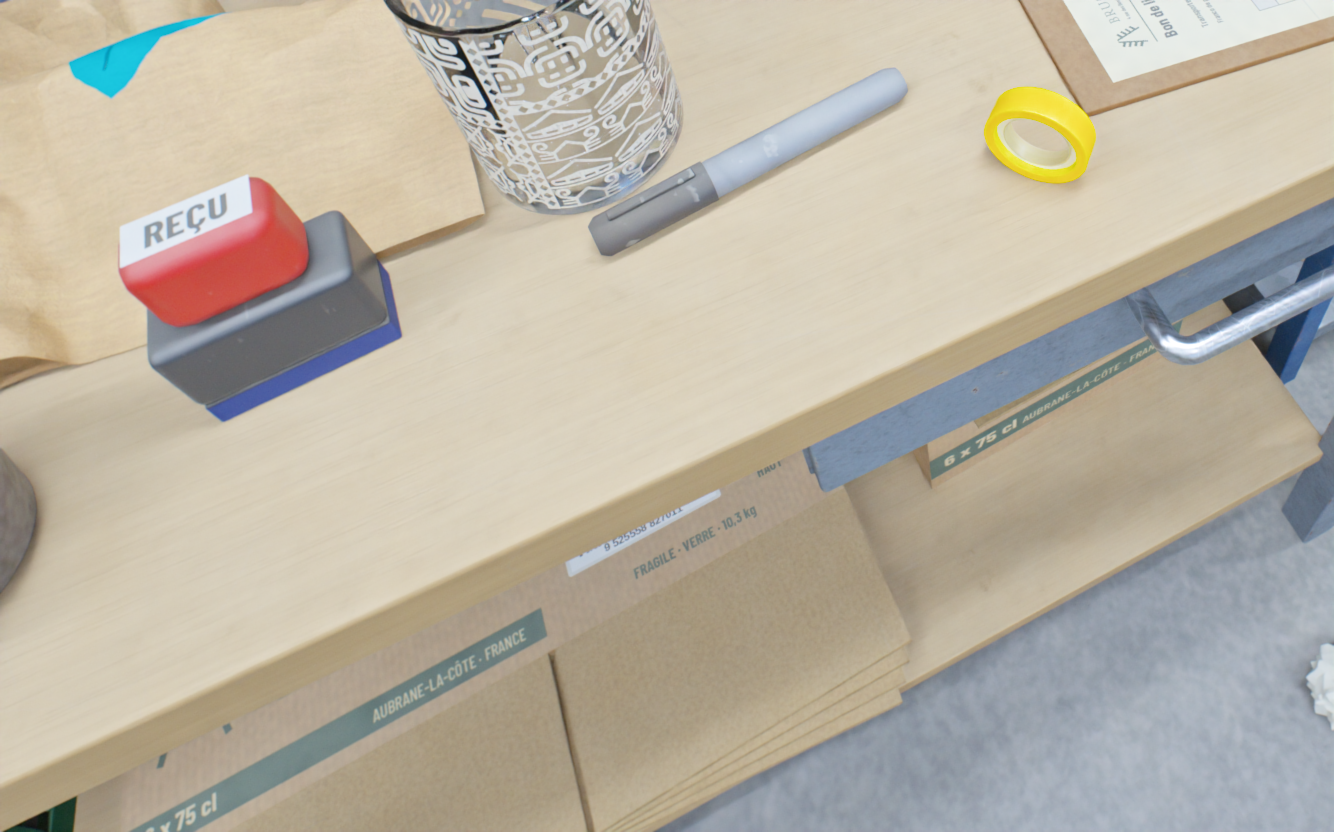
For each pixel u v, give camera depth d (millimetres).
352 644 314
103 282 384
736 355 358
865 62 449
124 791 833
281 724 860
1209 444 1013
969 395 465
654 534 949
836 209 397
